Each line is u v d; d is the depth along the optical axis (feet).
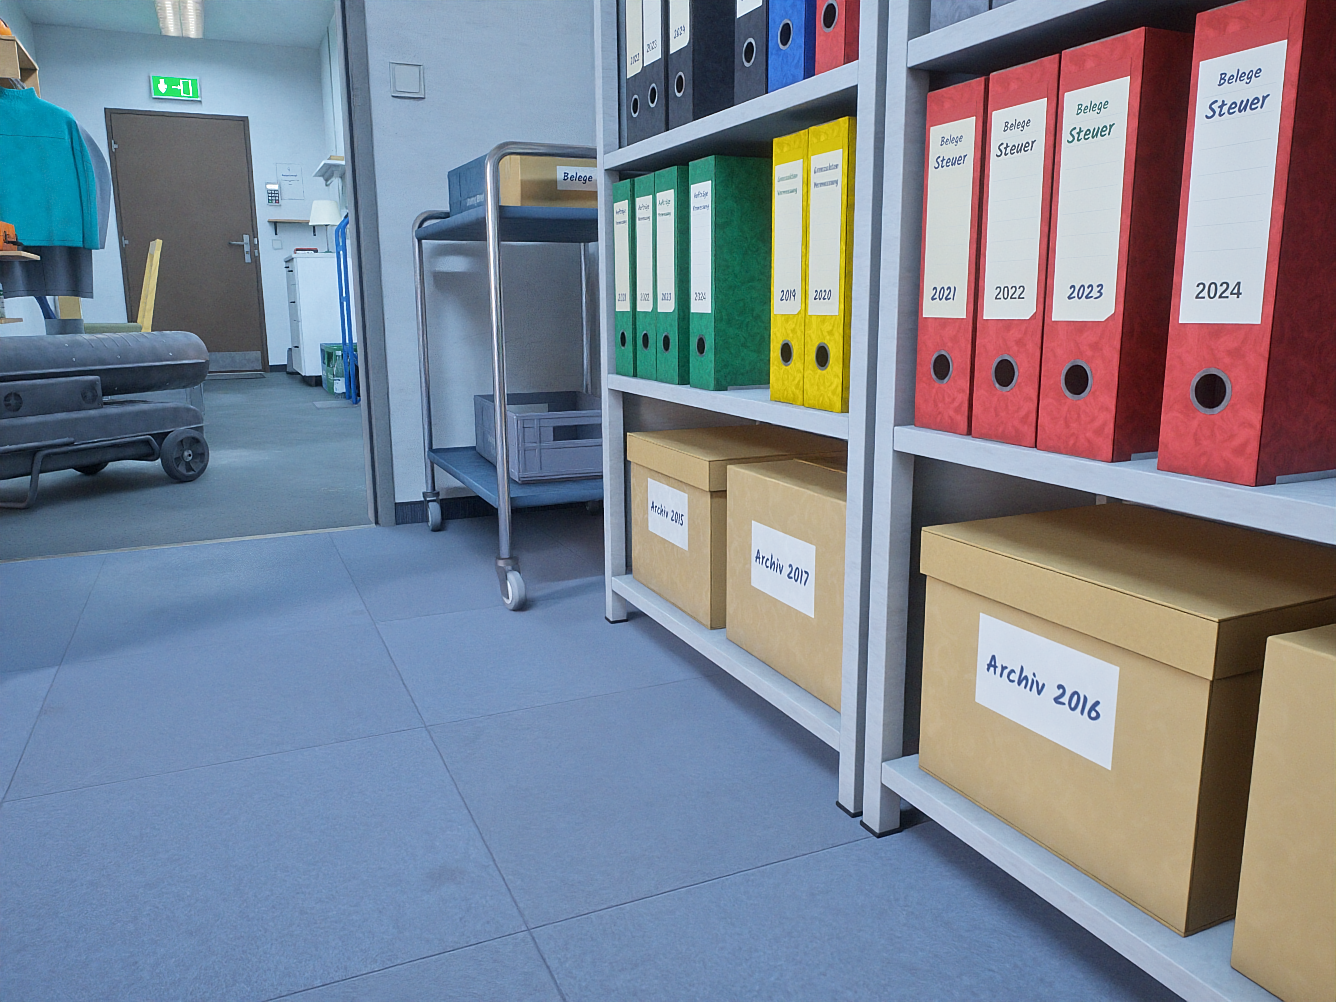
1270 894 2.313
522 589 6.134
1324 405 2.258
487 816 3.748
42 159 15.443
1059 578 2.792
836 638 3.900
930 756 3.408
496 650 5.521
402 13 7.969
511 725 4.547
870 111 3.258
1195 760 2.466
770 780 4.010
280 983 2.839
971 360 3.018
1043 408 2.730
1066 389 2.648
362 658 5.414
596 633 5.789
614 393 5.714
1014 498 3.631
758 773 4.069
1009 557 2.965
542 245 8.757
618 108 5.485
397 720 4.611
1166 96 2.406
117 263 25.440
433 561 7.414
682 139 4.543
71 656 5.481
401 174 8.174
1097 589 2.674
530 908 3.179
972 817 3.142
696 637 4.870
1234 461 2.244
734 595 4.684
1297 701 2.214
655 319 5.119
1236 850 2.576
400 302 8.344
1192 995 2.411
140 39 24.820
